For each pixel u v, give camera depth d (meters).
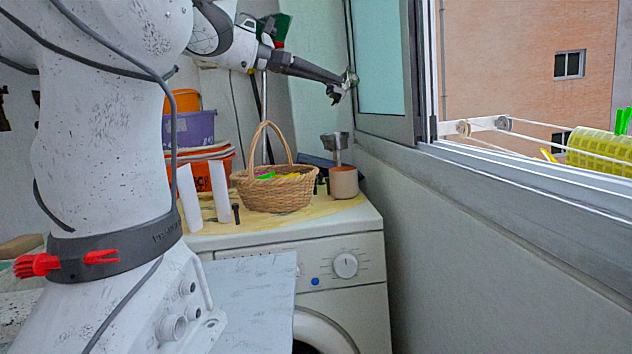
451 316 0.540
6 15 0.245
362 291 0.755
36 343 0.248
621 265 0.243
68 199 0.277
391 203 0.832
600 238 0.256
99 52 0.241
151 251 0.304
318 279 0.733
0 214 0.960
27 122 1.096
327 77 0.721
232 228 0.745
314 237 0.714
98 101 0.261
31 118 1.115
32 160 0.280
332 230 0.712
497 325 0.403
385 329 0.779
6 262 0.873
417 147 0.677
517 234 0.360
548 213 0.308
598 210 0.269
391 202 0.831
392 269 0.906
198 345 0.322
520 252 0.341
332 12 1.248
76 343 0.246
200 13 0.494
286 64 0.667
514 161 0.417
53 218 0.284
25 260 0.266
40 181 0.281
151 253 0.303
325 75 0.716
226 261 0.522
